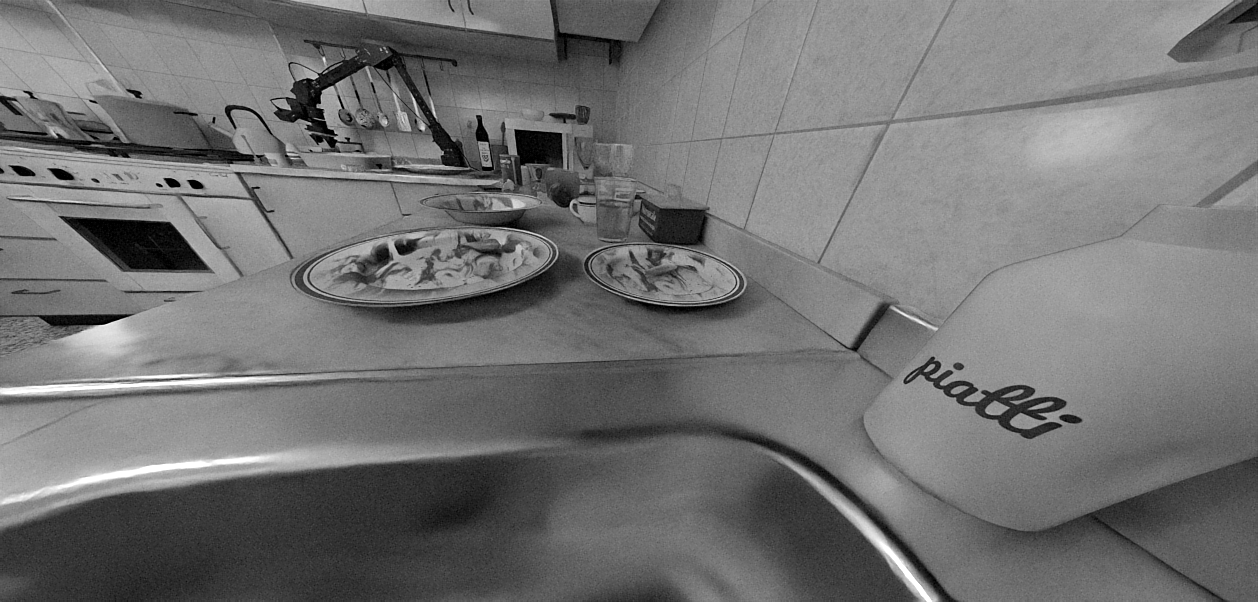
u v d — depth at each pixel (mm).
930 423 123
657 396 172
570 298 279
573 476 154
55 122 1288
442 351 197
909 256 209
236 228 1275
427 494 145
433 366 185
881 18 229
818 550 139
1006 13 166
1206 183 118
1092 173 139
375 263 307
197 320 212
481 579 204
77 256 1265
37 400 148
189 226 1245
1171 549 113
